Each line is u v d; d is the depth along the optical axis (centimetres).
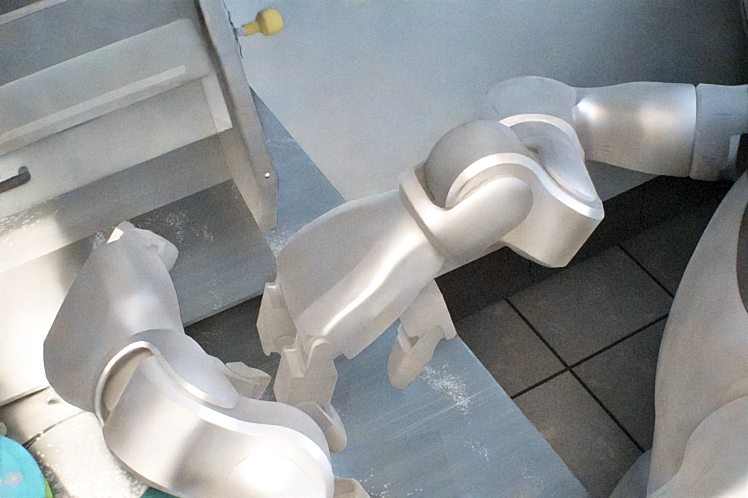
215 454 40.9
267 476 40.7
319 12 141.9
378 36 150.2
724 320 52.7
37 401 90.7
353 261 52.2
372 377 91.0
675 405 56.0
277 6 137.7
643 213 217.2
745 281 52.9
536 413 183.8
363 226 53.5
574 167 54.9
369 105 157.9
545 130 59.4
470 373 90.7
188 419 40.0
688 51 190.6
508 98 63.8
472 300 203.5
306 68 147.1
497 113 62.2
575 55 174.8
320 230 55.4
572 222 53.5
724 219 59.4
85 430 88.0
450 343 93.4
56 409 89.9
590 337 196.3
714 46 194.0
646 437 178.0
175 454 40.2
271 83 145.5
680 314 59.2
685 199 222.2
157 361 42.5
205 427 40.3
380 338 94.4
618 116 66.2
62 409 89.9
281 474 40.8
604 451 176.6
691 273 60.6
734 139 70.2
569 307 202.4
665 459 58.9
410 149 168.6
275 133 118.2
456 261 53.0
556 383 188.6
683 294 60.5
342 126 157.8
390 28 150.3
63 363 47.9
